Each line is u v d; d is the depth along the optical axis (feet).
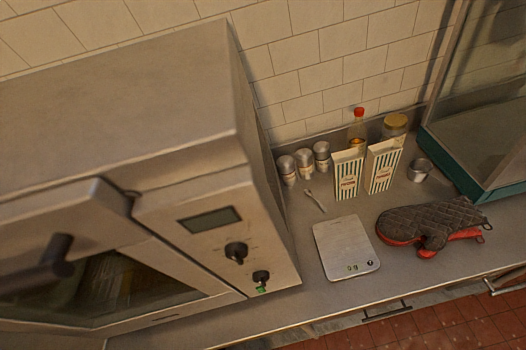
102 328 1.656
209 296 1.639
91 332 1.674
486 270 1.841
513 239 1.946
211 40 1.315
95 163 0.756
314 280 2.031
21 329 1.356
